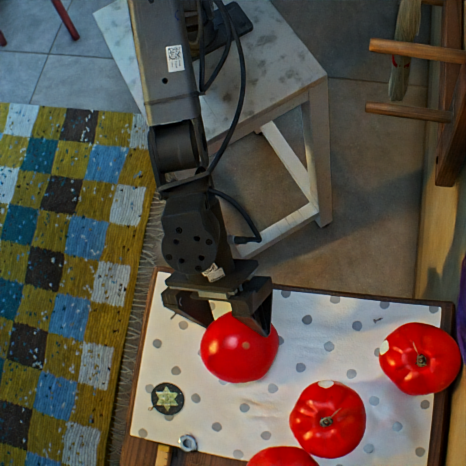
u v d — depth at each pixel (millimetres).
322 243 1653
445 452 763
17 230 1637
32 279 1565
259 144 1798
